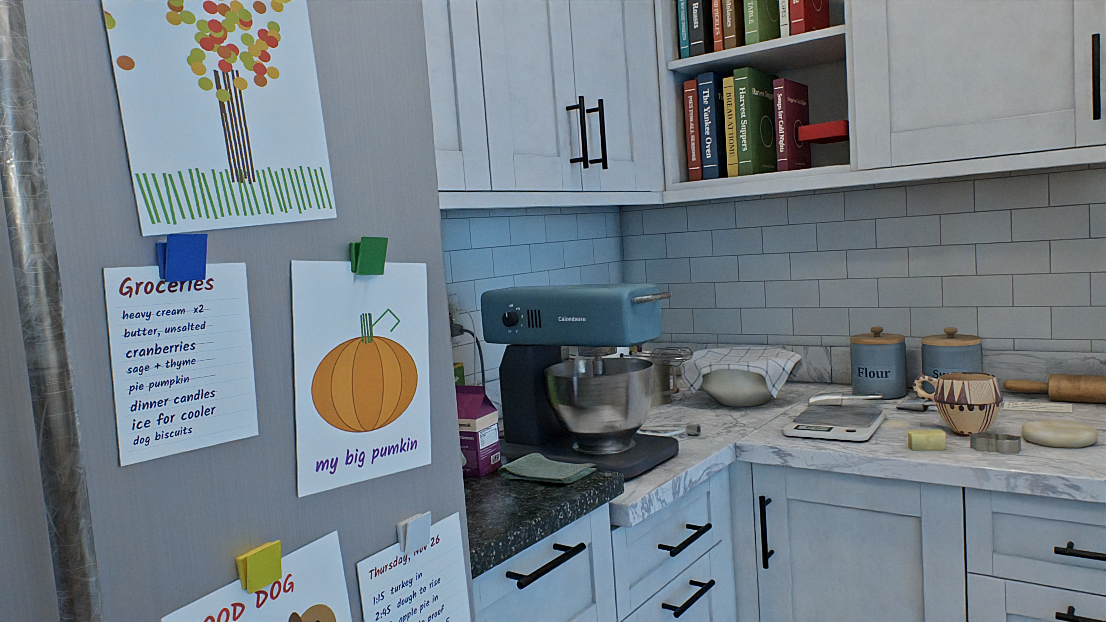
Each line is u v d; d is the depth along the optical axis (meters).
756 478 1.658
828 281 2.131
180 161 0.596
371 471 0.740
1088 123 1.473
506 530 1.088
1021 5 1.520
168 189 0.589
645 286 1.490
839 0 2.023
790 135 1.879
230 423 0.627
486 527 1.105
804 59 1.999
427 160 0.804
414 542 0.769
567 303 1.497
